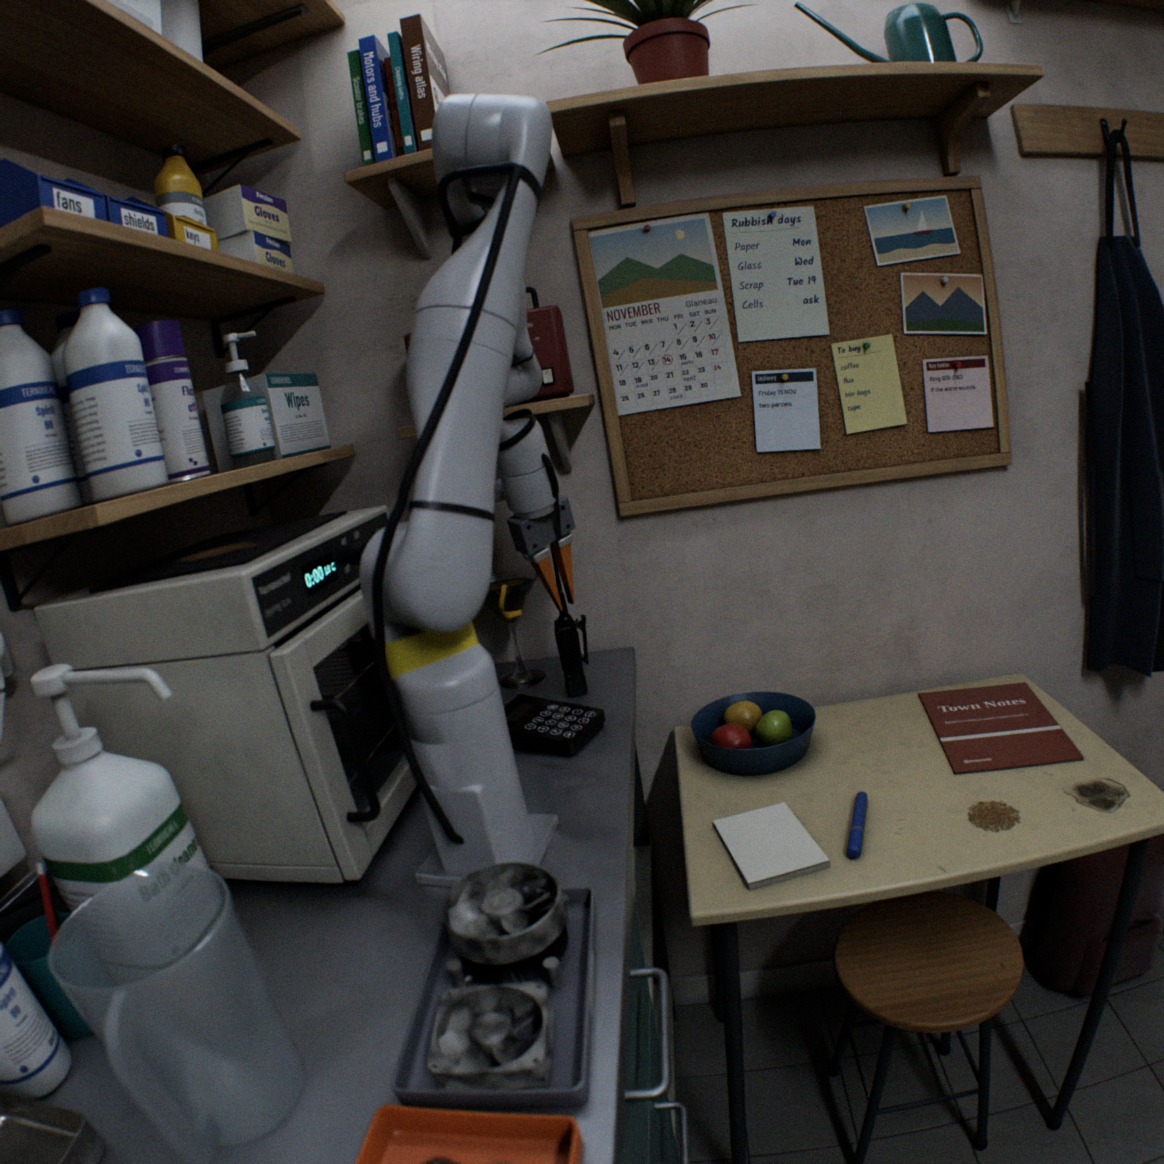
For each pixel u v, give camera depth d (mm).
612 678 1081
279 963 546
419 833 736
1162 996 1063
